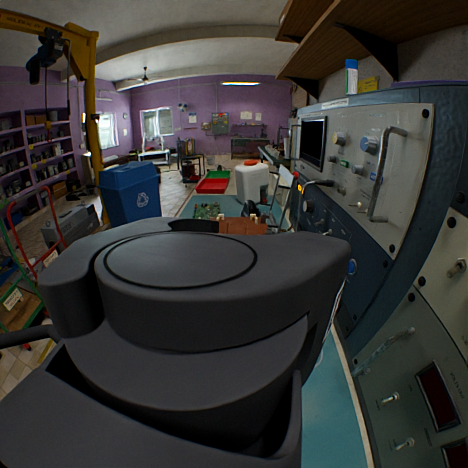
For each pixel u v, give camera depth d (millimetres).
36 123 2284
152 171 1775
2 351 470
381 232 204
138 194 1687
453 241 96
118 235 55
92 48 1261
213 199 896
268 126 6651
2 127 1575
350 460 92
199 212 762
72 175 3935
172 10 1651
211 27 2344
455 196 93
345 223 300
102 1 926
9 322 615
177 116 6430
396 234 175
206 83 5821
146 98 5991
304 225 524
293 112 1383
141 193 1716
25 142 2084
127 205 1598
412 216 152
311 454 116
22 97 1631
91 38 1168
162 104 6163
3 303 526
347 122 263
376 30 259
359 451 100
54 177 3115
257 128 6697
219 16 2009
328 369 235
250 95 6086
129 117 6107
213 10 1808
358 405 168
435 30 131
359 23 258
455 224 94
